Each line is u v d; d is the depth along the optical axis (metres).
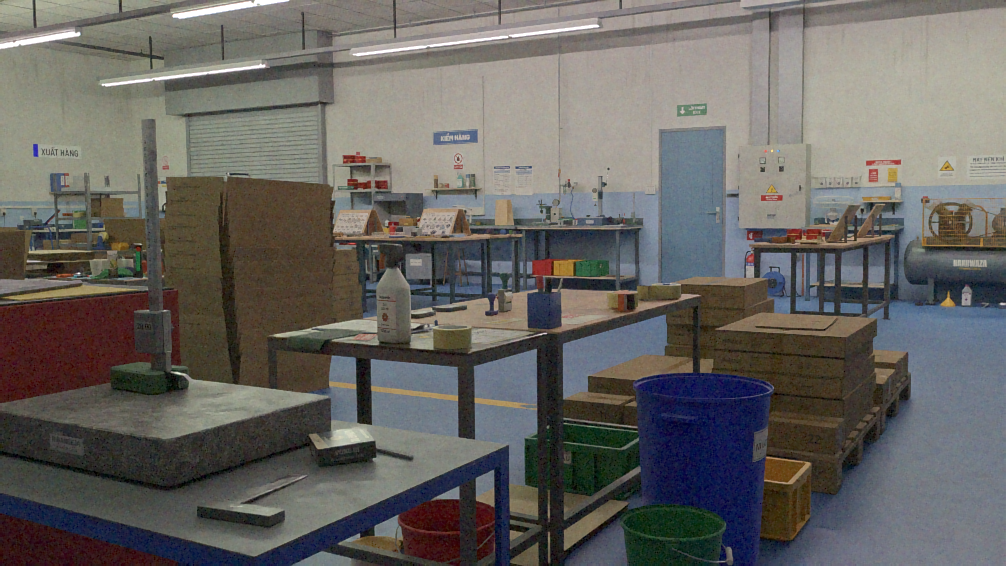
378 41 12.432
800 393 3.806
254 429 1.257
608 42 12.320
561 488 2.629
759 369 3.895
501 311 3.078
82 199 16.475
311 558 2.920
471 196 13.598
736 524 2.693
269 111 15.407
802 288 11.255
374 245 13.707
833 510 3.326
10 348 1.486
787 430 3.612
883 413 4.429
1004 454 4.043
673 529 2.594
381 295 2.391
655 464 2.742
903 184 10.597
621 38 12.222
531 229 12.337
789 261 11.317
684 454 2.670
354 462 1.265
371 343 2.390
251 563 0.927
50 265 6.828
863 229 8.299
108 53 16.415
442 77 13.706
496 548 1.374
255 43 15.085
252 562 0.926
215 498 1.113
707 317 5.008
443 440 1.380
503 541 1.347
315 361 5.595
